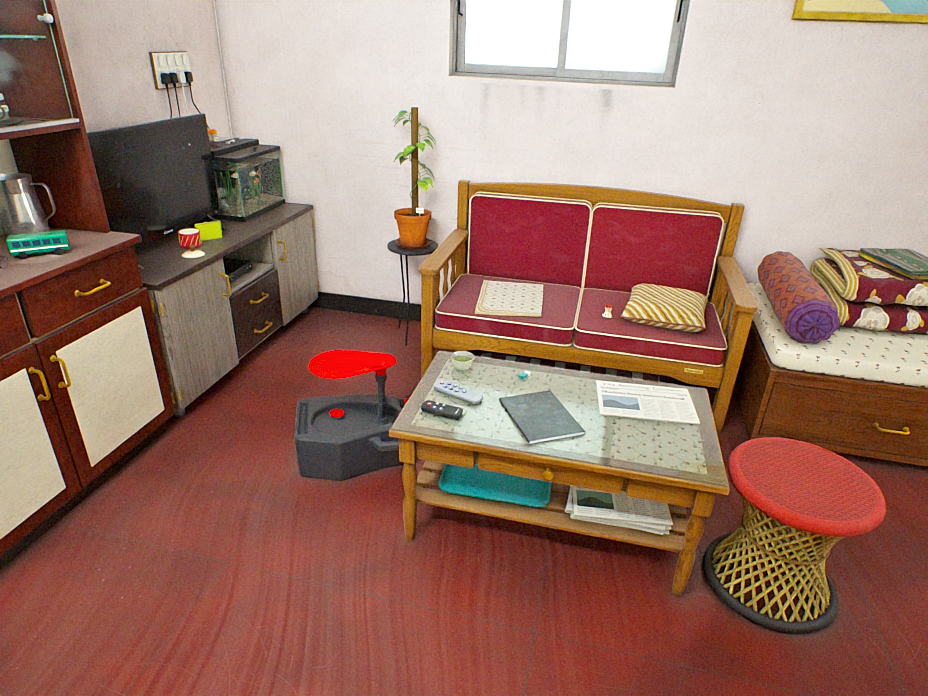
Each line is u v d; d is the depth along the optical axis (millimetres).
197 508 2000
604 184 2824
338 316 3383
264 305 2868
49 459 1815
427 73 2792
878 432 2245
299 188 3192
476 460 1730
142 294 2098
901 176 2533
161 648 1547
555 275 2895
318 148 3072
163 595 1691
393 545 1886
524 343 2535
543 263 2883
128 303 2040
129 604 1661
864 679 1538
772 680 1527
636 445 1662
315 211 3229
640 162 2746
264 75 2973
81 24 2193
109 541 1860
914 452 2246
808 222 2692
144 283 2146
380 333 3210
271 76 2967
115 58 2359
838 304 2348
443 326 2587
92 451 1973
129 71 2434
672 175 2738
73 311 1828
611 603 1719
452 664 1536
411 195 2890
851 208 2628
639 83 2667
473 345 2596
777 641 1628
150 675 1482
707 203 2677
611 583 1783
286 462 2228
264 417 2481
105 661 1511
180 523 1938
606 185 2824
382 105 2903
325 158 3086
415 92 2841
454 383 1924
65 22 2130
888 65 2379
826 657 1590
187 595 1694
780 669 1555
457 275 3100
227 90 3050
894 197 2572
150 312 2148
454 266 2919
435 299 2583
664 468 1577
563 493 1914
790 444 1757
